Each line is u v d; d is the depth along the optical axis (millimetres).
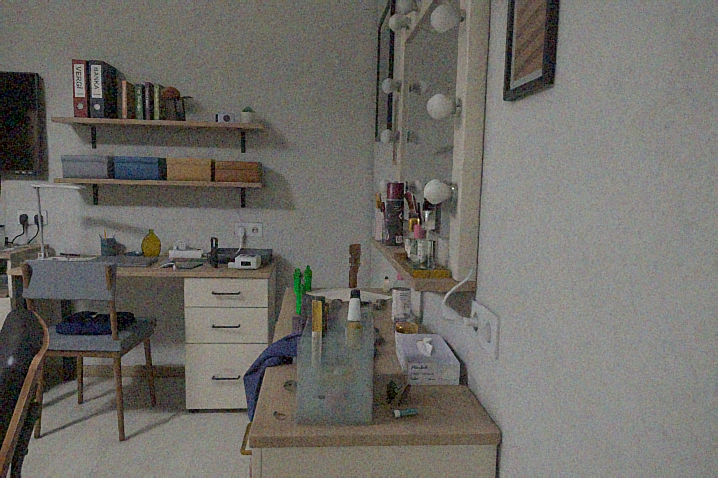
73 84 2822
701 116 491
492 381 1043
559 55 779
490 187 1073
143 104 2912
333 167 3180
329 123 3148
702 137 489
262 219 3183
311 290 2177
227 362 2711
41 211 3073
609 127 643
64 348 2384
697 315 492
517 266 925
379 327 1656
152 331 2769
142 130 3072
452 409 1073
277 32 3067
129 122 2852
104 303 3169
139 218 3128
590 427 676
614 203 630
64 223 3098
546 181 815
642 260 575
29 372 888
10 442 872
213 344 2695
